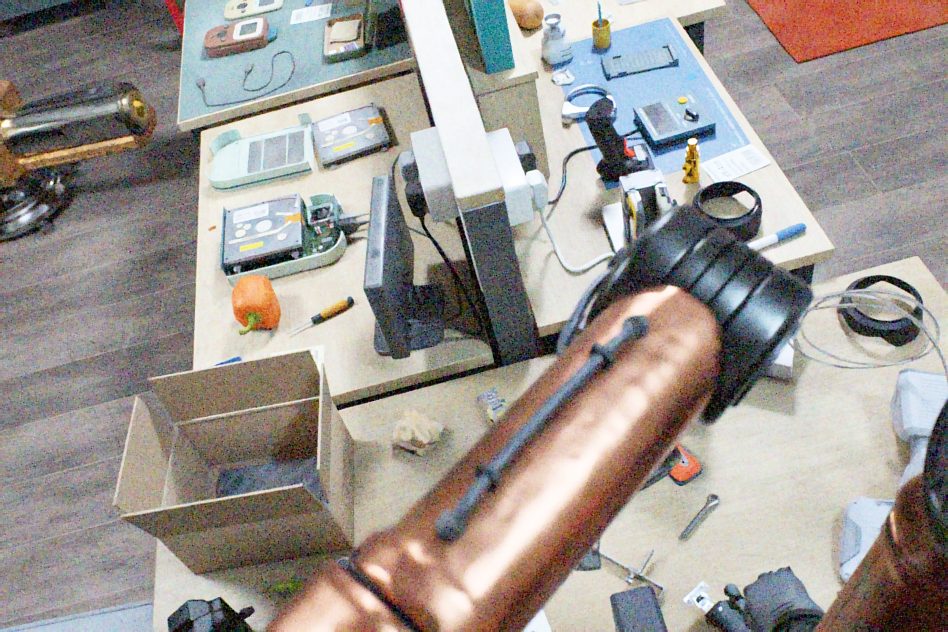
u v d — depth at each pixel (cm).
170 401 116.1
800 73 274.8
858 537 99.4
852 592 55.0
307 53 192.6
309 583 36.3
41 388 248.6
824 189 240.8
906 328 116.4
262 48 197.7
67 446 232.8
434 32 132.0
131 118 268.3
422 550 35.5
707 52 290.8
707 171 141.5
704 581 102.9
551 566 36.6
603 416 39.4
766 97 270.4
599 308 46.0
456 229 148.5
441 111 118.7
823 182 242.6
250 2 211.1
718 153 143.9
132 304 264.3
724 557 104.3
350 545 113.6
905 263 127.3
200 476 123.2
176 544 109.6
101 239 287.7
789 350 115.1
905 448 108.9
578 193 144.1
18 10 382.8
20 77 370.2
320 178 164.6
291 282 147.8
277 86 186.3
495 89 132.8
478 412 124.6
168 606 114.1
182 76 196.4
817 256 127.2
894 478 106.6
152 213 291.6
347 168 165.1
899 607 49.7
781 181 137.1
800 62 277.6
